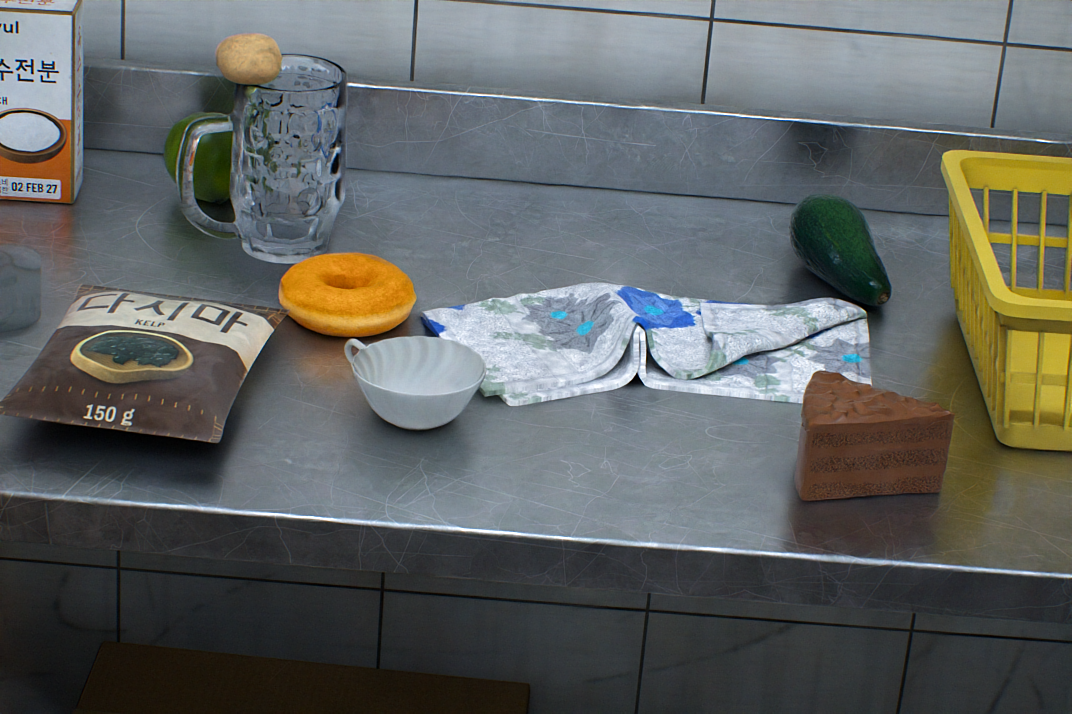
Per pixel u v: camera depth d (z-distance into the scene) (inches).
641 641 102.30
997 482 75.39
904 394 79.94
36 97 86.28
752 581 71.32
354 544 71.17
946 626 101.63
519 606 101.77
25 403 73.22
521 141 91.75
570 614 101.86
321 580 101.52
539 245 87.77
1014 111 92.40
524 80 92.44
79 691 104.10
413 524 70.94
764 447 76.26
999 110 92.40
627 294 83.02
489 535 70.94
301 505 71.36
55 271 83.30
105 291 79.01
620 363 79.67
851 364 81.13
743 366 80.47
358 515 71.11
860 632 101.85
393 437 75.17
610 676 103.04
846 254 85.18
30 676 103.87
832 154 91.62
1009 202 92.20
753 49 91.69
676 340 81.37
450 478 73.30
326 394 77.21
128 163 91.48
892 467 73.70
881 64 91.79
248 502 71.29
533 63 92.15
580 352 80.04
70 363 74.25
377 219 88.71
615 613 101.78
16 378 76.67
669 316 82.84
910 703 103.21
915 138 91.27
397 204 89.96
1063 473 76.16
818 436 72.62
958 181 81.80
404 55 92.16
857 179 92.00
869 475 73.61
